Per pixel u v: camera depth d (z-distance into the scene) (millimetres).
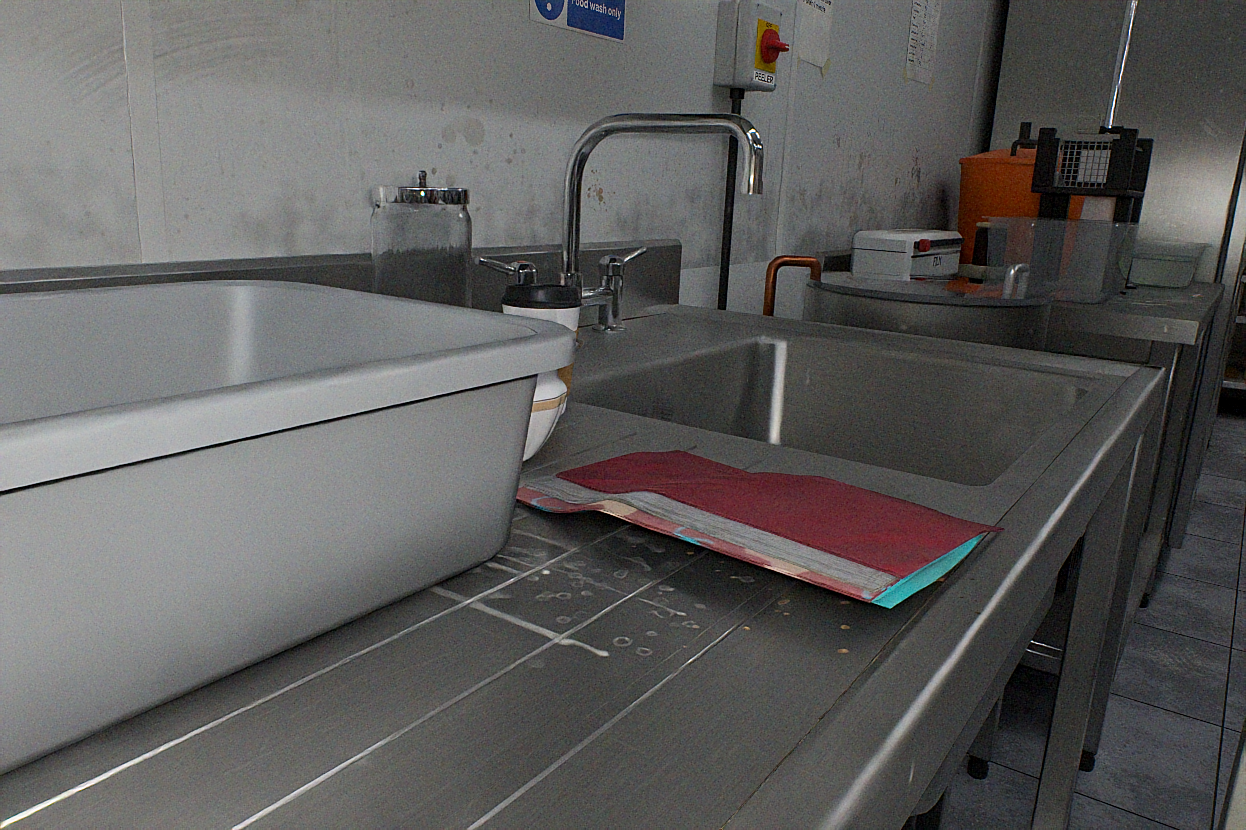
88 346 531
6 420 499
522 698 355
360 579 398
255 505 341
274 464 343
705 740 334
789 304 1850
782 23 1616
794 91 1694
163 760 308
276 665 370
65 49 693
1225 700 2093
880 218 2187
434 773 308
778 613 436
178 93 770
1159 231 2506
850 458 1246
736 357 1216
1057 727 1183
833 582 432
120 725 326
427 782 303
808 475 602
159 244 777
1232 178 2390
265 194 853
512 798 296
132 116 740
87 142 718
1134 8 2009
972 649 392
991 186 2316
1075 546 2119
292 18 843
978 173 2342
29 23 671
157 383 566
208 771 304
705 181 1497
